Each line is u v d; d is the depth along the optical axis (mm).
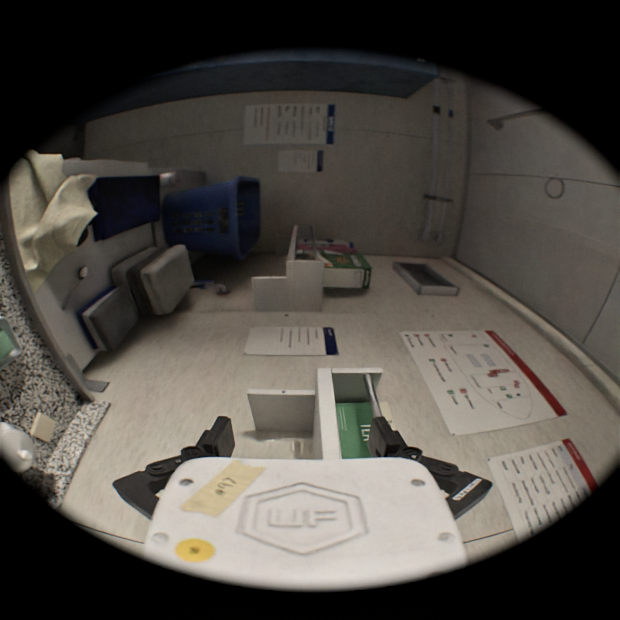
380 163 1320
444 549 51
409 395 588
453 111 1076
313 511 75
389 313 951
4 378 285
